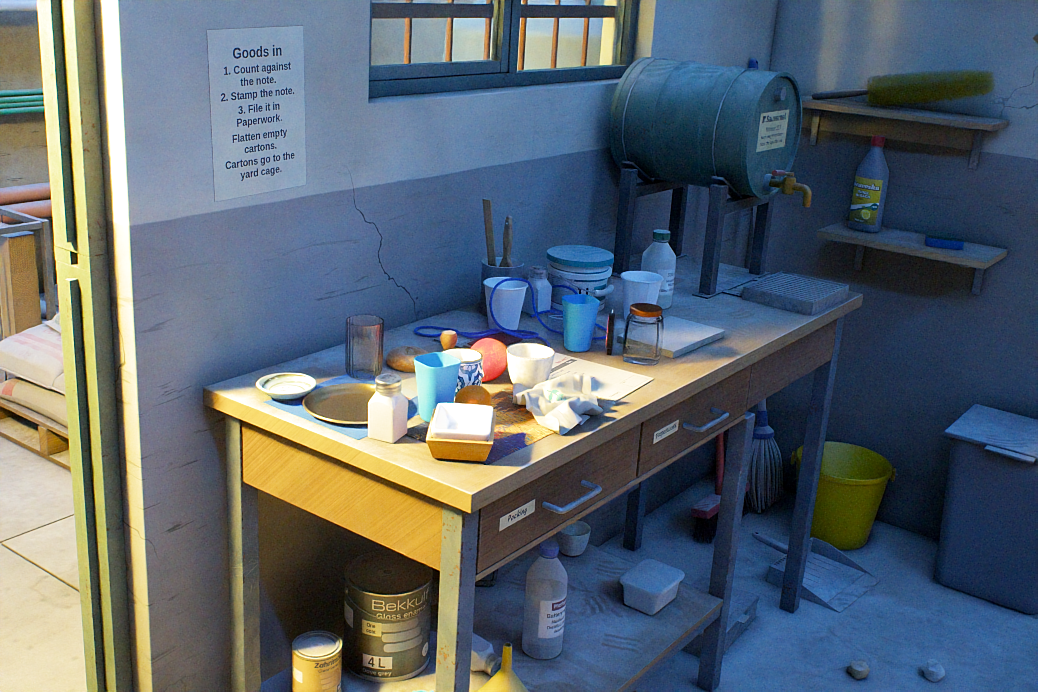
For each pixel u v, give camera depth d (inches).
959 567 122.11
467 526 64.70
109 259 70.40
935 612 118.55
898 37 123.93
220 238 74.23
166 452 74.84
